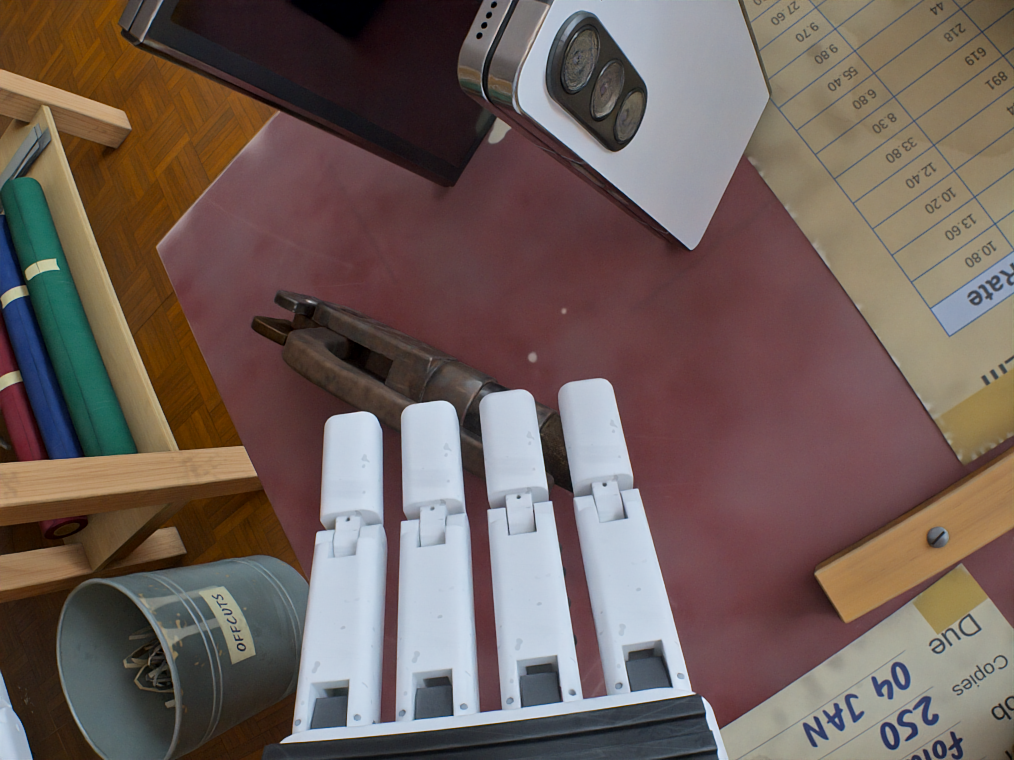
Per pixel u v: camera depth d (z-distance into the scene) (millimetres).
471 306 302
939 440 226
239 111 1430
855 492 238
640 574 148
